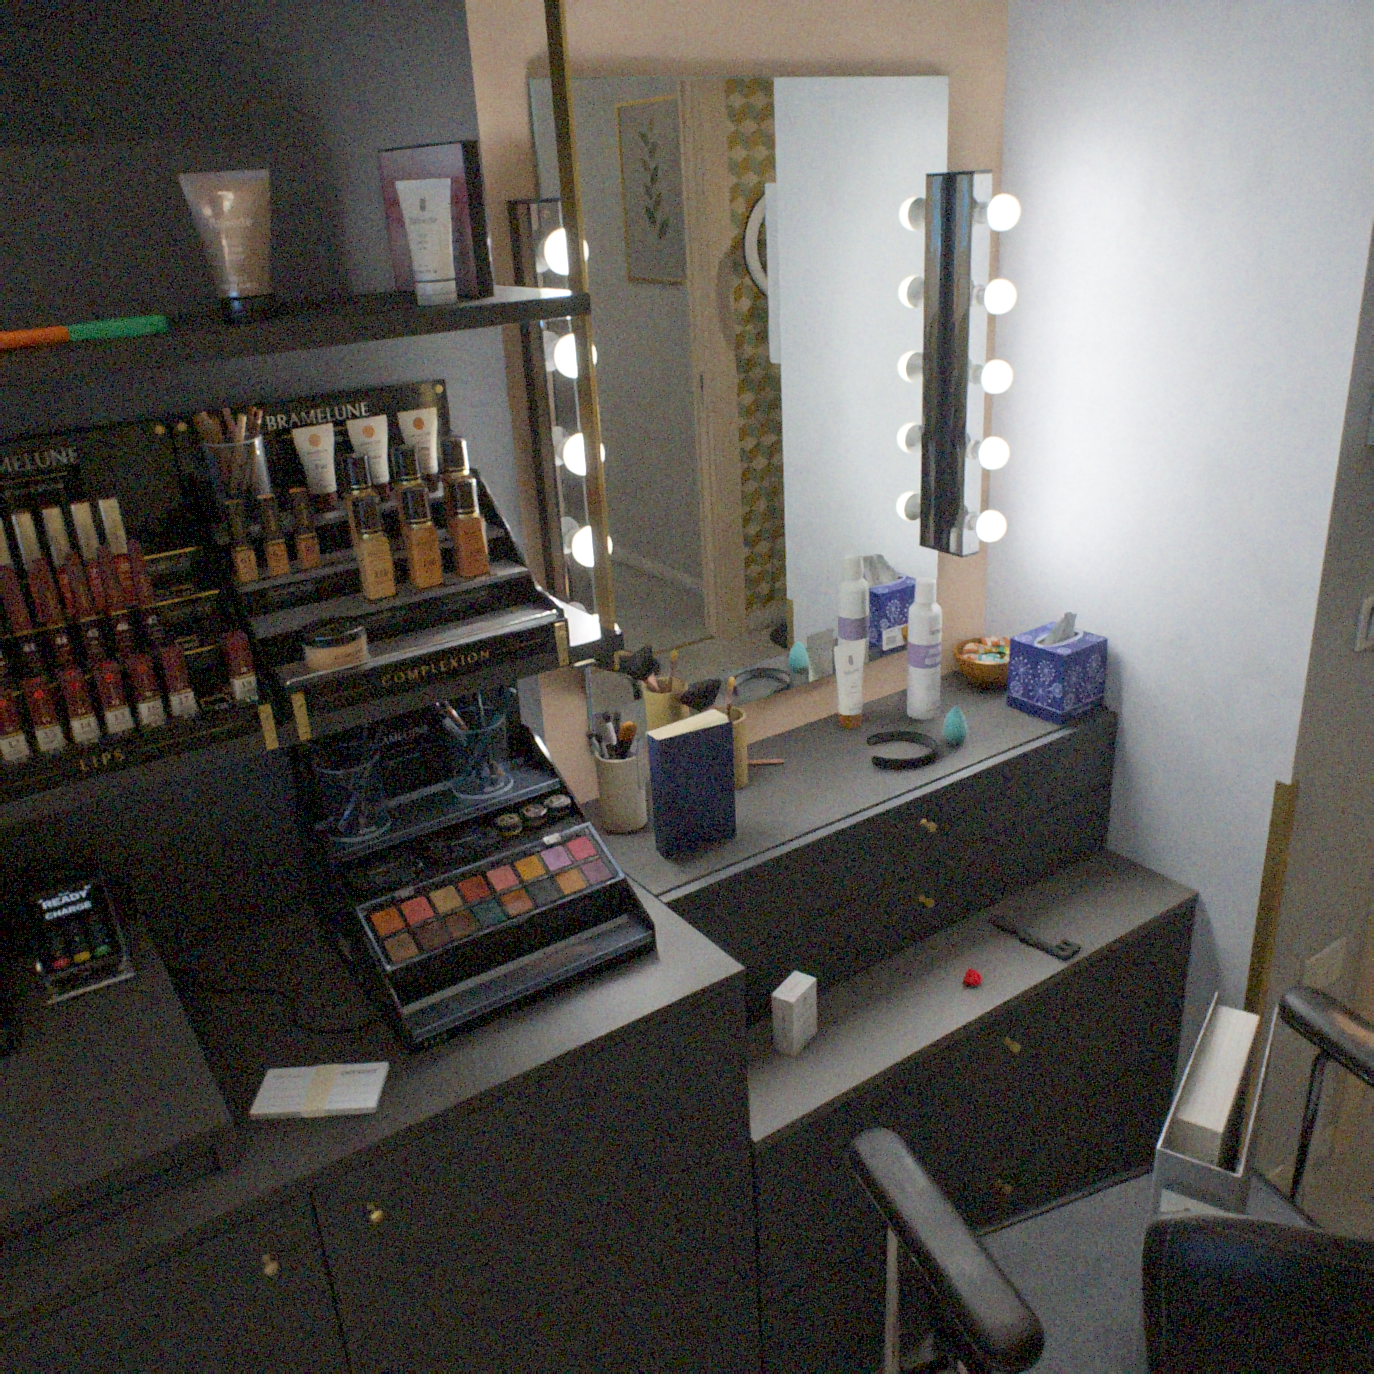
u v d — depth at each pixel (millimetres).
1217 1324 980
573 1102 1322
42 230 1209
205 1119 1144
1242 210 1627
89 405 1276
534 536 1642
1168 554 1858
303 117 1315
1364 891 2043
